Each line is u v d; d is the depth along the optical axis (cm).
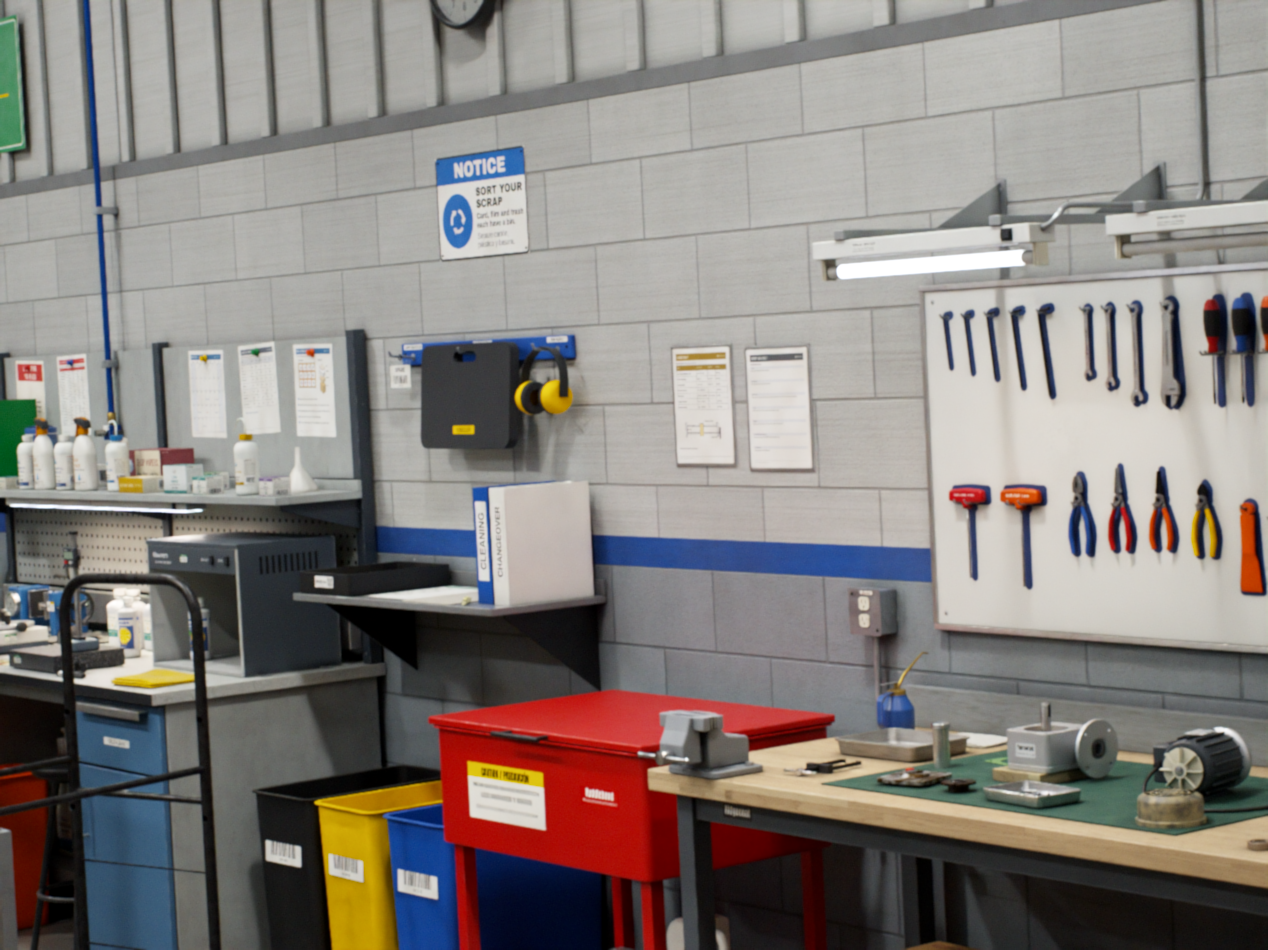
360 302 784.1
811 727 613.9
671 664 681.4
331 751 777.5
